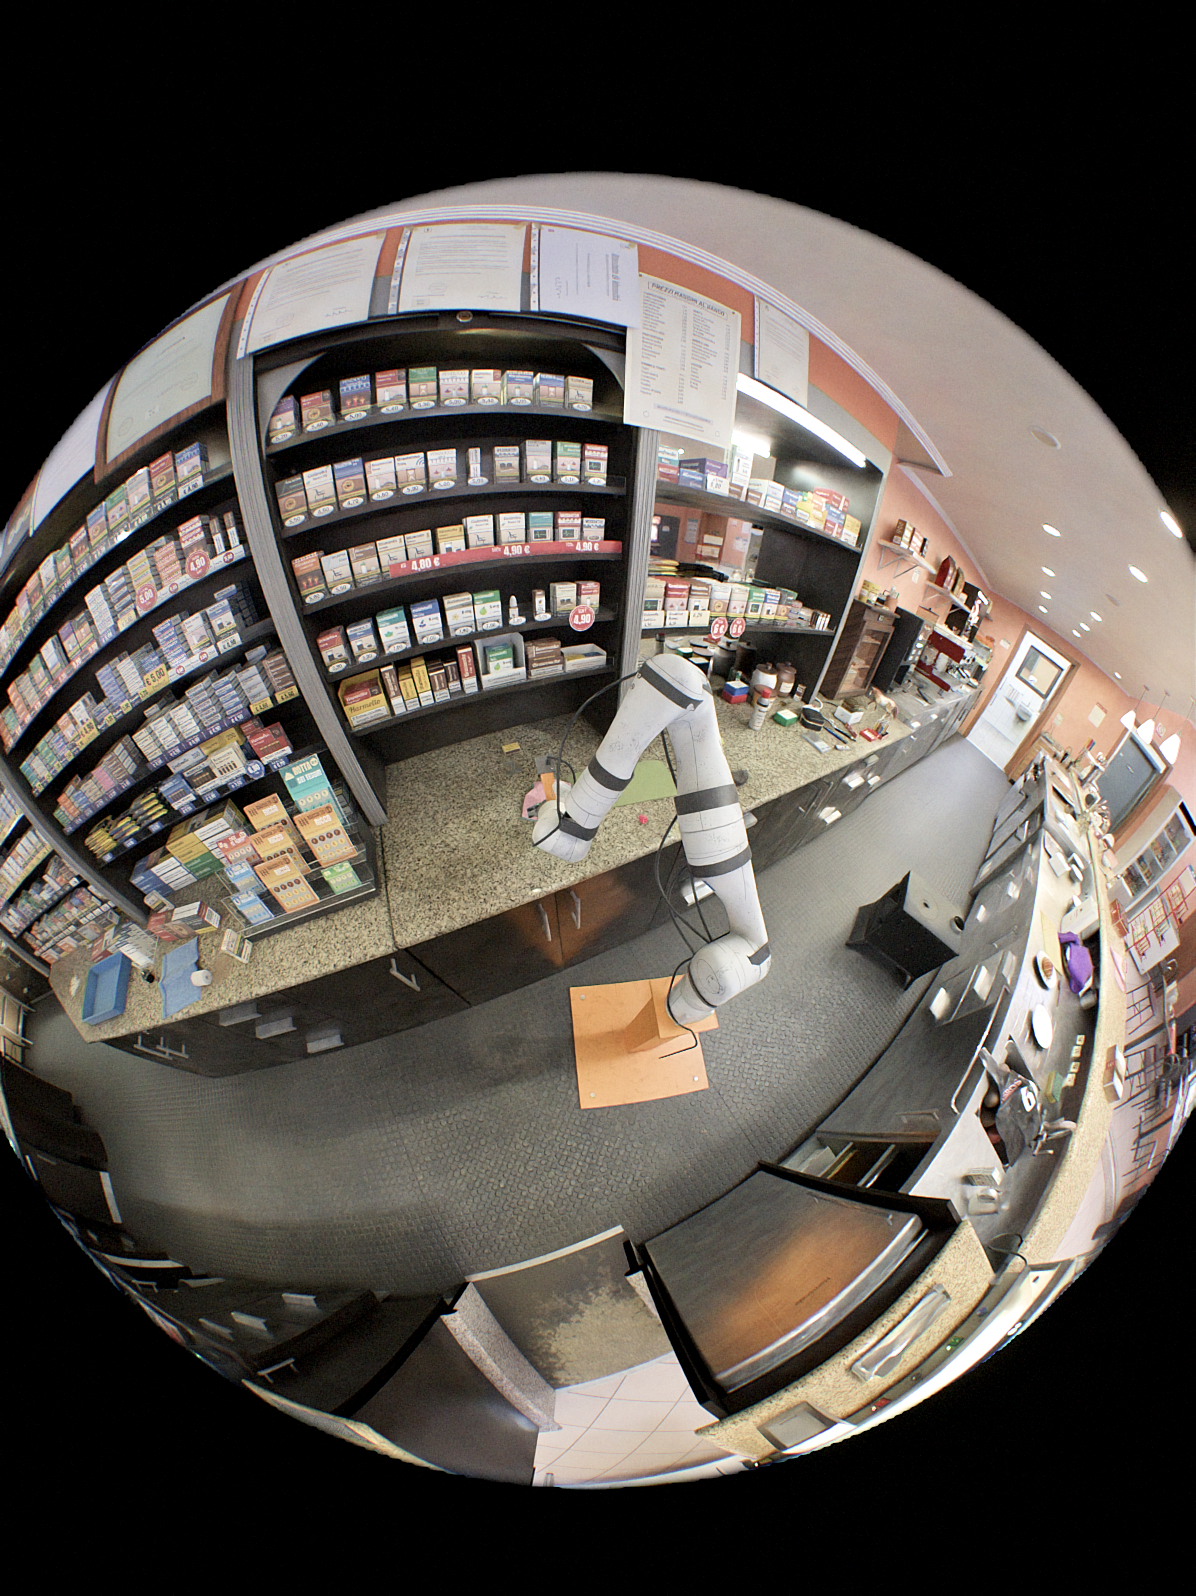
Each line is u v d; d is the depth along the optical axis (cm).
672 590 81.3
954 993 93.4
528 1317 45.1
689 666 39.4
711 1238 56.5
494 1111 104.1
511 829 90.3
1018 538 64.2
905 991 130.5
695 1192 83.3
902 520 99.2
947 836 207.2
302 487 30.5
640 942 155.2
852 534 83.9
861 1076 106.4
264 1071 94.3
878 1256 19.8
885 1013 124.5
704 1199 81.0
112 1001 35.3
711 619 93.7
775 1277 29.7
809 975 142.1
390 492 39.9
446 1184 81.7
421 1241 63.0
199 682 42.5
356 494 37.3
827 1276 22.4
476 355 29.4
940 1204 20.4
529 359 34.3
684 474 56.1
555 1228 74.1
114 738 40.2
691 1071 115.8
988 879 151.9
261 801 59.3
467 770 105.7
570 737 118.3
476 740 116.5
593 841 88.6
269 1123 79.2
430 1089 106.7
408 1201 73.9
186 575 26.6
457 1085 109.3
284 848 63.3
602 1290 55.7
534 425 44.6
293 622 44.9
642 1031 92.6
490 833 89.2
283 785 89.3
